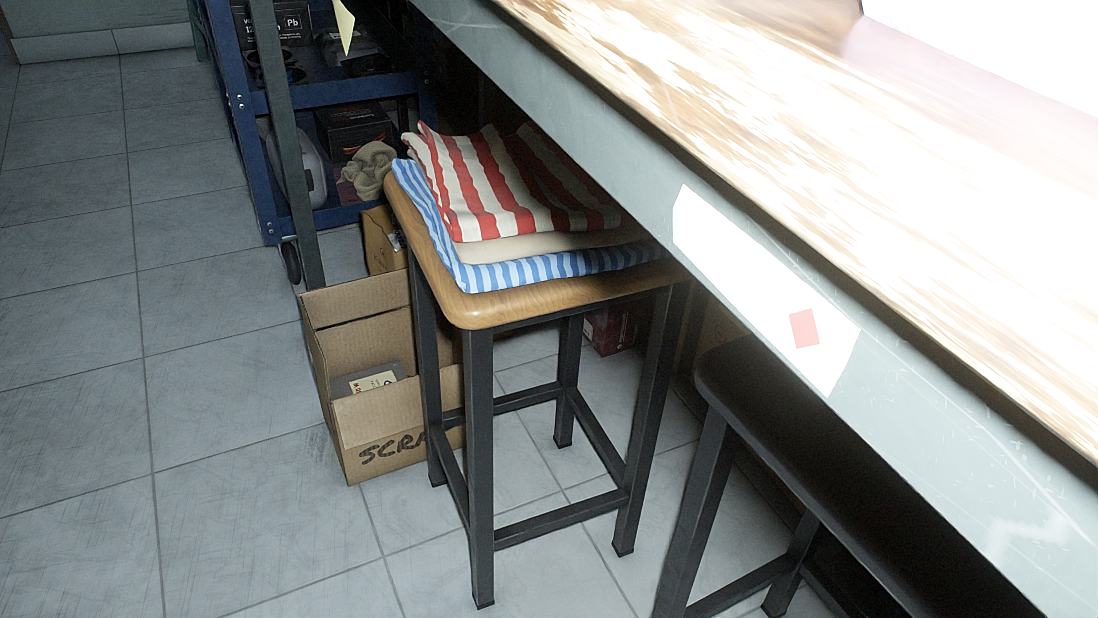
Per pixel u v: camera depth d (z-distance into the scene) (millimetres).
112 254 1636
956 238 95
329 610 1015
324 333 1180
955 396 113
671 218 173
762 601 1055
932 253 99
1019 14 112
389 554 1086
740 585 909
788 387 573
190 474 1182
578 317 1074
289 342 1437
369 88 1375
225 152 2027
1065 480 100
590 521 1147
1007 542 111
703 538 727
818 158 113
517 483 1197
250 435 1251
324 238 1722
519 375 1394
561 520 973
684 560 742
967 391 111
